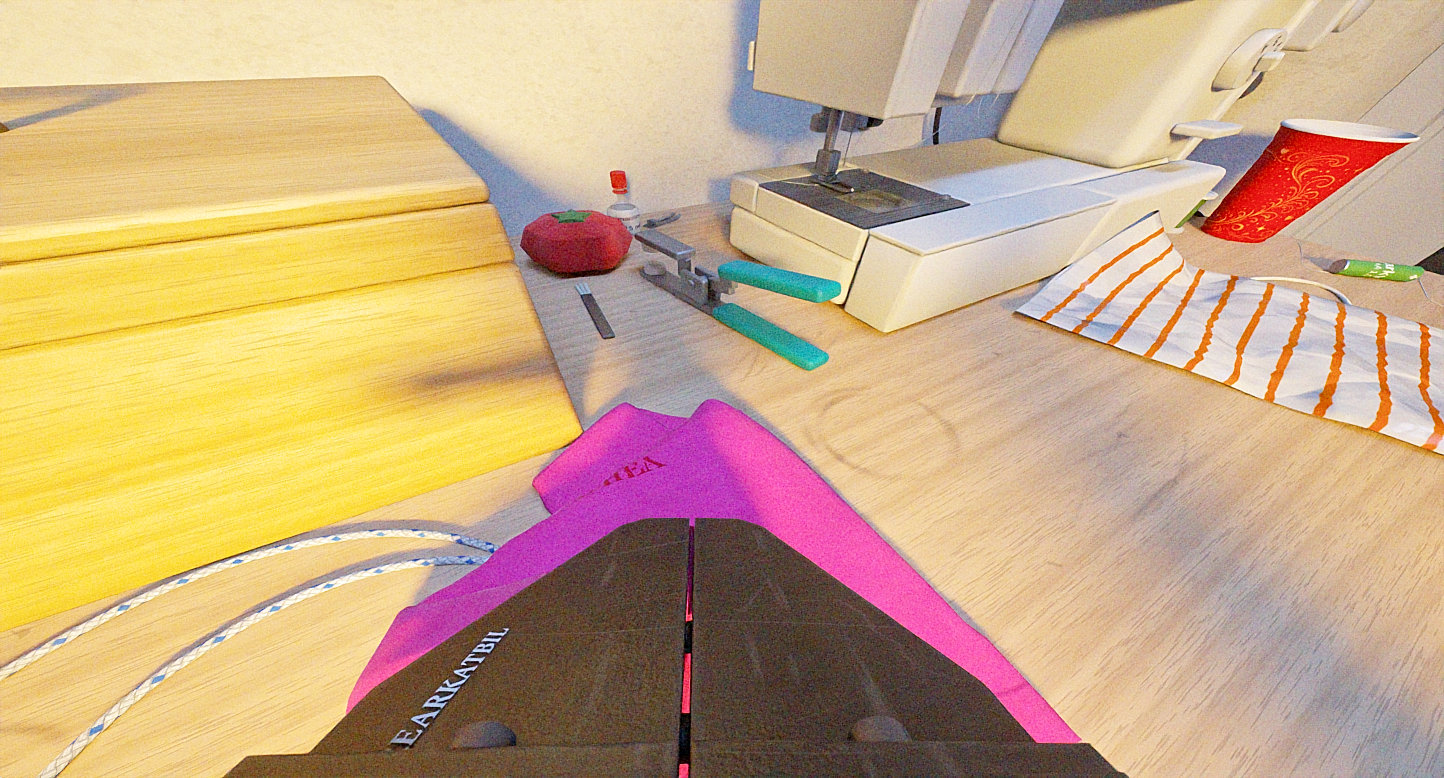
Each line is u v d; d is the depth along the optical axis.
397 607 0.161
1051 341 0.297
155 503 0.141
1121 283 0.349
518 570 0.160
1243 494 0.207
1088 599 0.169
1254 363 0.282
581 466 0.199
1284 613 0.167
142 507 0.140
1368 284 0.371
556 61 0.326
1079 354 0.287
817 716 0.050
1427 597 0.173
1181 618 0.165
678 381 0.257
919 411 0.244
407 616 0.138
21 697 0.138
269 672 0.145
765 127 0.447
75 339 0.103
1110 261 0.355
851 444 0.224
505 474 0.205
